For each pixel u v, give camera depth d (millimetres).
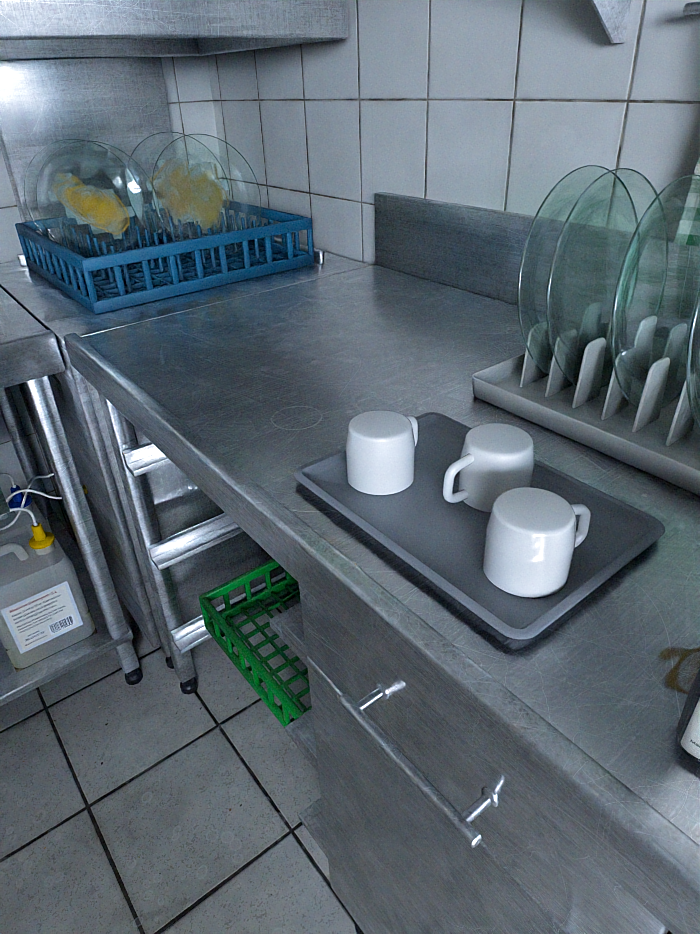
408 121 1172
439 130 1122
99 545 1277
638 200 886
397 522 570
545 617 454
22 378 1022
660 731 384
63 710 1434
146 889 1104
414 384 830
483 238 1102
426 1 1045
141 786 1271
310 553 528
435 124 1125
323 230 1505
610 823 336
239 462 675
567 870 427
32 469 1732
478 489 571
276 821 1203
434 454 669
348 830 801
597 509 577
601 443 659
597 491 587
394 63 1148
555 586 481
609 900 400
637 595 485
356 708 541
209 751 1336
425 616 475
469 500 585
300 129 1437
